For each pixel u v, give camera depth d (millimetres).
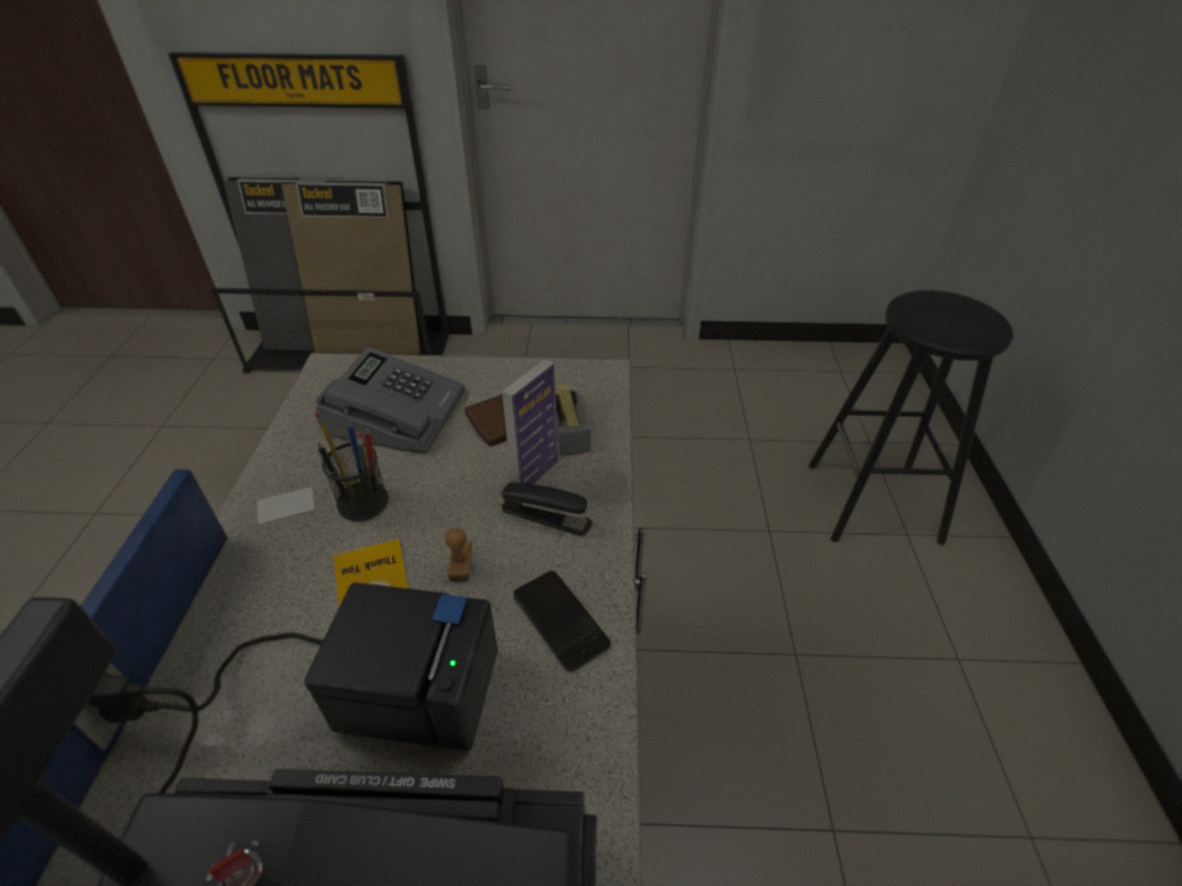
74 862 721
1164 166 1667
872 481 2437
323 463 1018
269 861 552
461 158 2598
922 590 2089
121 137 2740
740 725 1773
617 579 995
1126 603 1755
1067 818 1609
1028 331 2189
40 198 2924
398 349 2925
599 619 945
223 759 801
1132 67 1777
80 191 2897
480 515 1087
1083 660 1900
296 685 871
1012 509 2246
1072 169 1999
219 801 586
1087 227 1930
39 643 436
